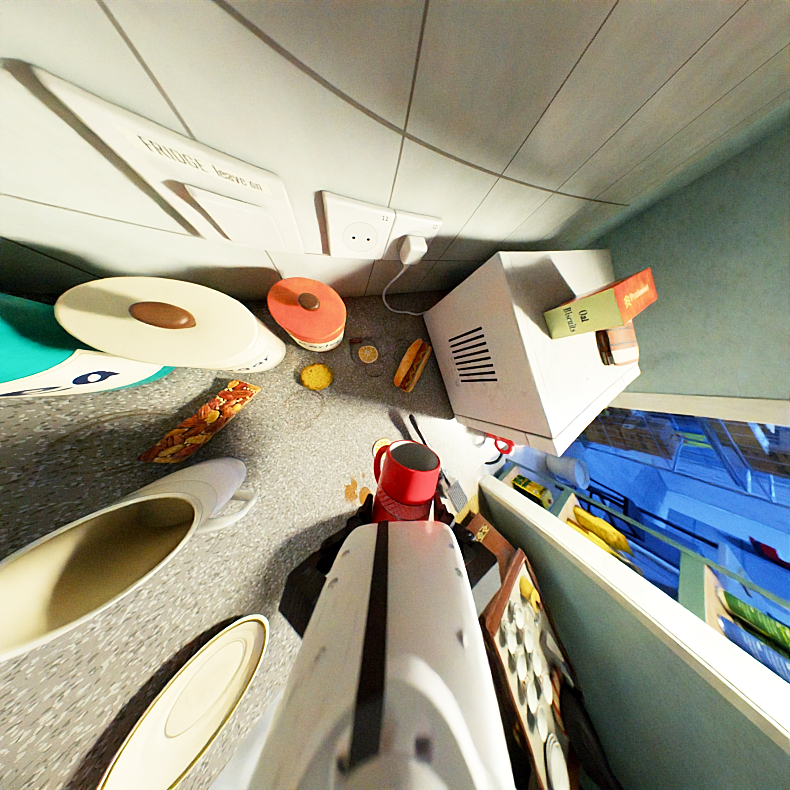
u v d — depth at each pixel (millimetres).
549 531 1187
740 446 1717
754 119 385
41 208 184
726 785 981
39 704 250
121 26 123
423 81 151
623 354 397
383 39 134
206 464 264
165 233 203
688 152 381
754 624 987
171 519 269
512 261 275
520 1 147
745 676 829
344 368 384
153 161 152
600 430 2309
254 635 296
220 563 288
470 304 331
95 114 137
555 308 288
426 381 484
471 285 317
